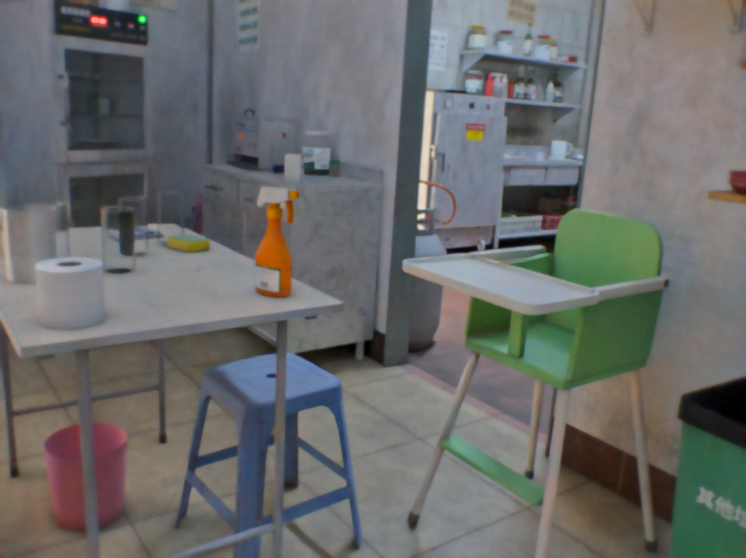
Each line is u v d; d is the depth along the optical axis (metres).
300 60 3.363
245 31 3.826
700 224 1.773
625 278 1.686
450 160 4.742
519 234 5.472
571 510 1.970
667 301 1.872
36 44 2.903
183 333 1.181
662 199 1.856
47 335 1.088
